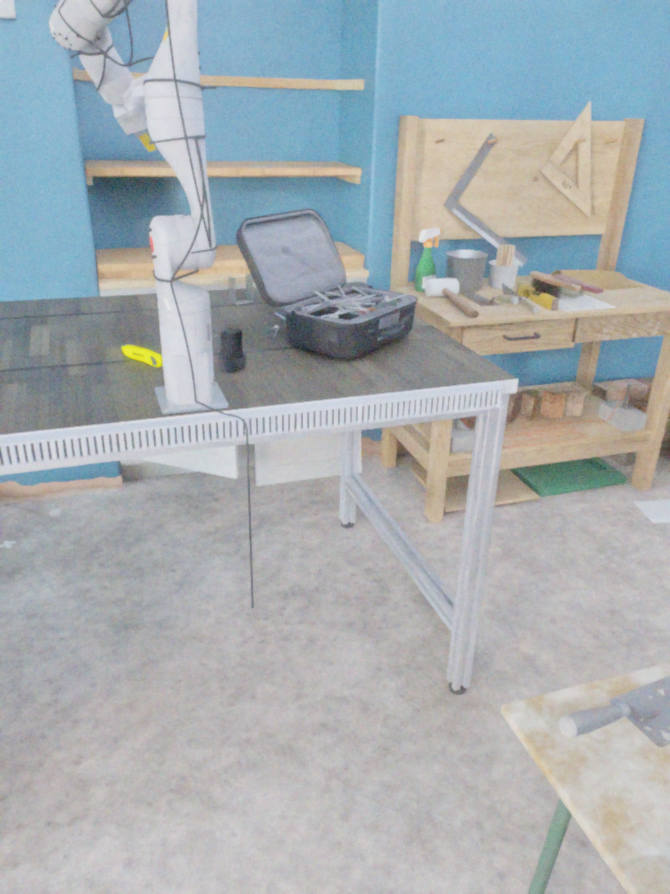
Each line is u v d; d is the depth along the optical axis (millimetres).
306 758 1731
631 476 3086
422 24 2508
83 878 1461
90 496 2822
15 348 1644
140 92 1474
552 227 2918
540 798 1651
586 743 1041
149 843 1530
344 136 2898
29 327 1791
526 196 2827
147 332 1780
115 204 2813
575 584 2383
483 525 1712
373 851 1525
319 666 2010
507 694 1934
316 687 1938
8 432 1242
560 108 2787
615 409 2884
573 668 2030
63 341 1699
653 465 2928
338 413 1402
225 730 1801
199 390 1344
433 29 2526
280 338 1764
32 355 1604
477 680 1977
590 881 1482
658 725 1072
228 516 2712
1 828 1556
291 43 2769
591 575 2431
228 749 1750
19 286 2460
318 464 2979
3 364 1547
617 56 2771
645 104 2889
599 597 2324
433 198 2713
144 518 2685
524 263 2933
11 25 2161
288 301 1704
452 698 1915
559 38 2674
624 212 2932
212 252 1258
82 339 1716
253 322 1883
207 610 2216
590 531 2681
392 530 2238
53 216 2403
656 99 2894
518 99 2721
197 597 2272
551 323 2481
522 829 1580
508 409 2866
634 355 3403
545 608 2266
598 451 2825
